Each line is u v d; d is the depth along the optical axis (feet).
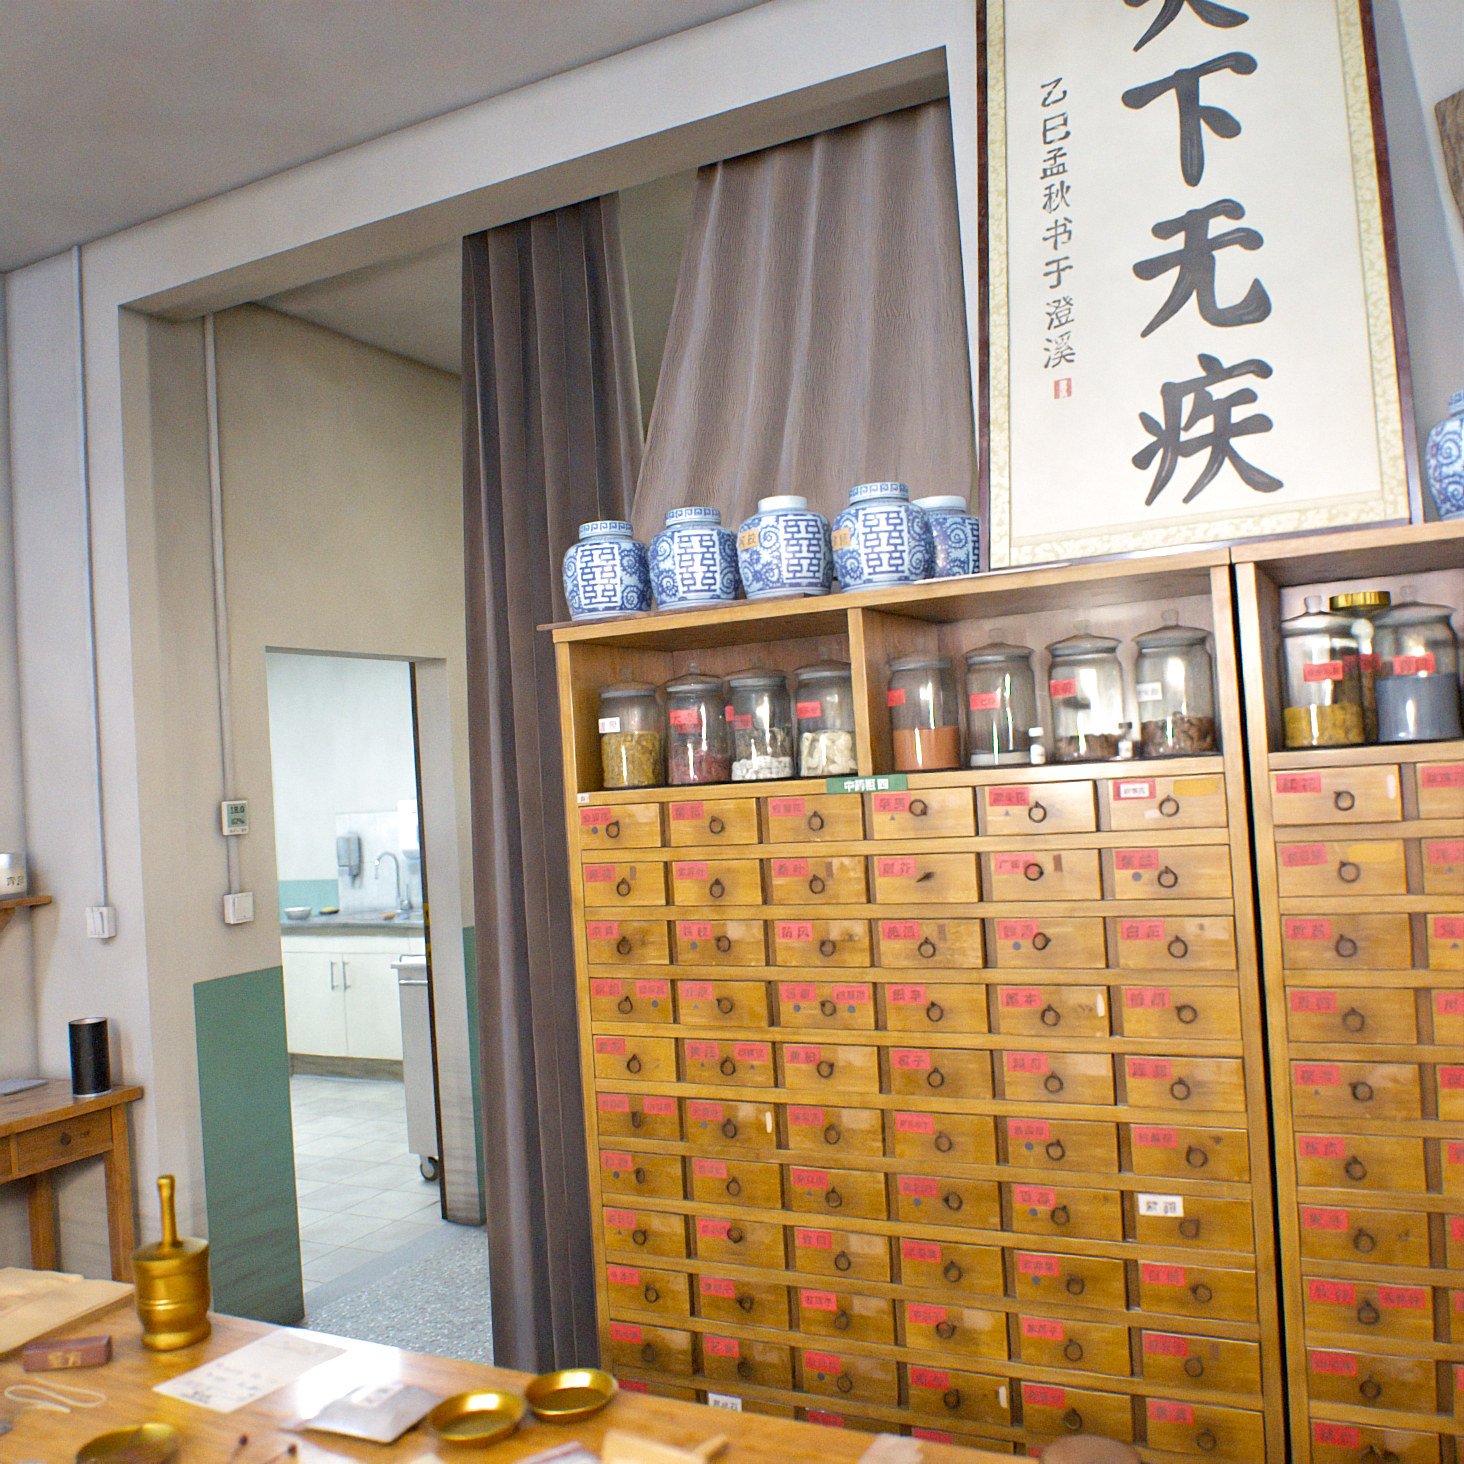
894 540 7.668
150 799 12.536
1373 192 7.087
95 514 12.683
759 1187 7.913
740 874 7.953
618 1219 8.339
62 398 12.910
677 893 8.146
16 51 9.367
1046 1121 7.133
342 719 27.463
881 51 9.077
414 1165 19.180
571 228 11.362
